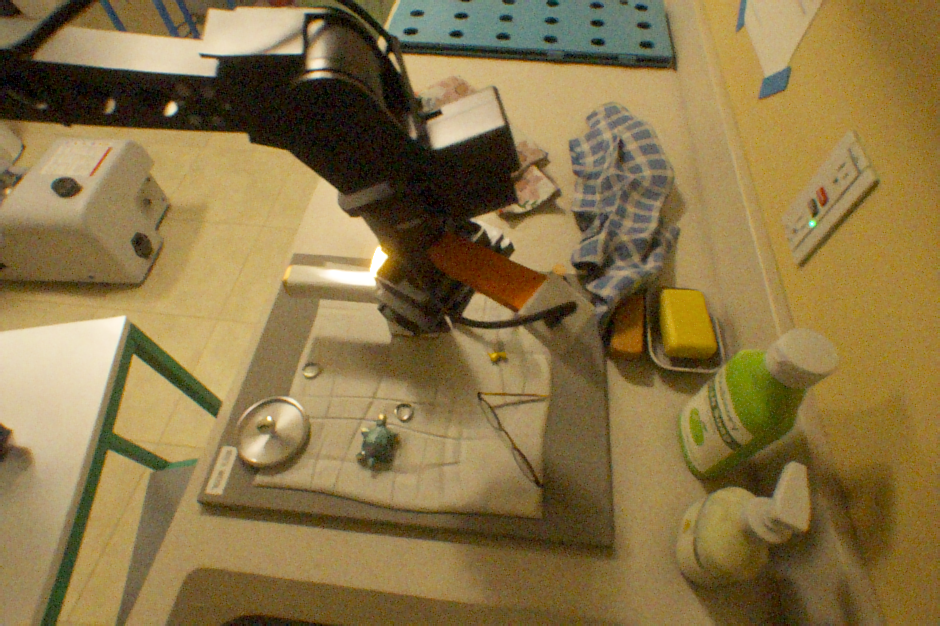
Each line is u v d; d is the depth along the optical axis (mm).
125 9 2917
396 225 325
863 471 392
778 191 558
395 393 556
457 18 1029
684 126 840
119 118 247
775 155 572
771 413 385
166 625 443
